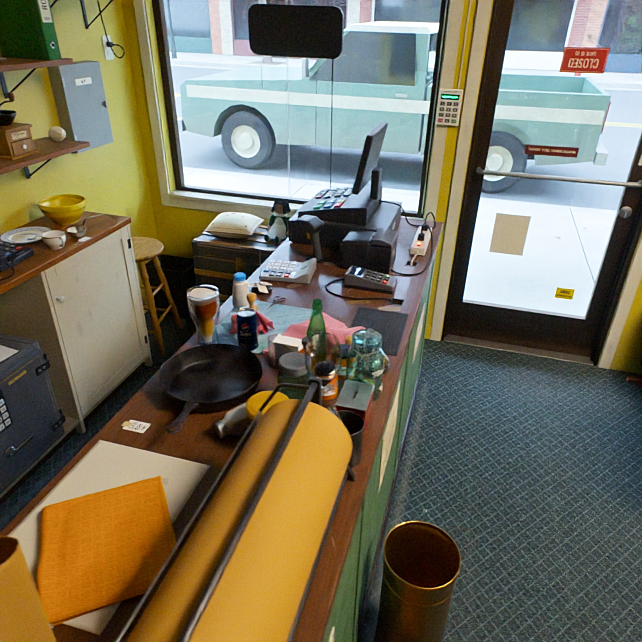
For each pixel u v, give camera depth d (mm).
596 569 2073
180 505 1100
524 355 3335
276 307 1827
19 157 2252
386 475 1931
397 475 2427
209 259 3063
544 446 2642
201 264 3094
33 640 729
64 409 2595
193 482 1152
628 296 2996
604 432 2743
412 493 2364
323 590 948
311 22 2695
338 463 989
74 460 1202
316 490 902
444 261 3190
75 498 1088
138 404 1372
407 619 1554
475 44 2627
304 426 986
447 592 1518
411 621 1552
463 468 2501
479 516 2268
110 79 3019
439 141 2880
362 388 1302
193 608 686
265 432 982
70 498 1111
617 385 3091
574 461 2560
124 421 1315
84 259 2451
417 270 2115
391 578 1533
